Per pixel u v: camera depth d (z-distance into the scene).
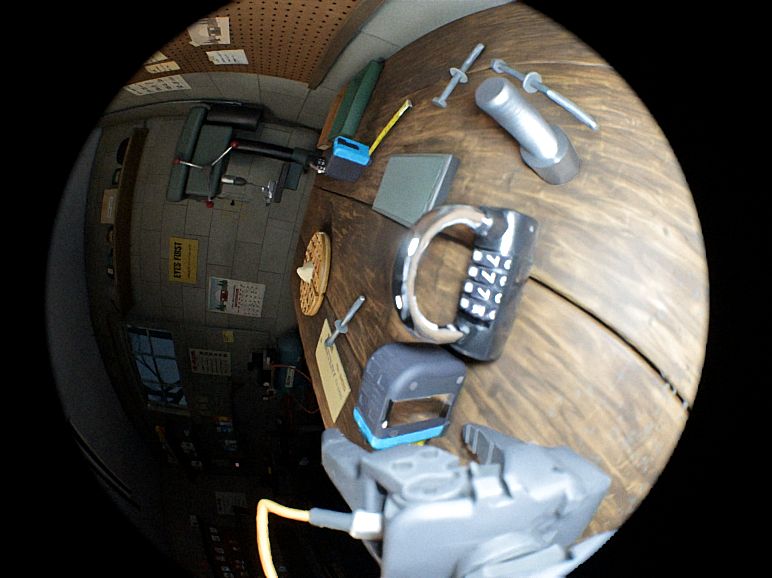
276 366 1.664
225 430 2.124
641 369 0.054
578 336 0.088
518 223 0.093
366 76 0.354
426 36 0.216
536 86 0.085
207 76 0.410
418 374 0.121
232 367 1.962
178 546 0.975
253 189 1.390
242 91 0.625
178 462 1.981
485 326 0.111
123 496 0.645
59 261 0.439
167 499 1.668
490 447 0.087
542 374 0.103
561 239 0.099
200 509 1.922
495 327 0.105
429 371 0.124
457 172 0.171
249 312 1.796
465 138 0.163
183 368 1.746
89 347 0.965
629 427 0.051
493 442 0.087
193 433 1.959
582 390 0.081
